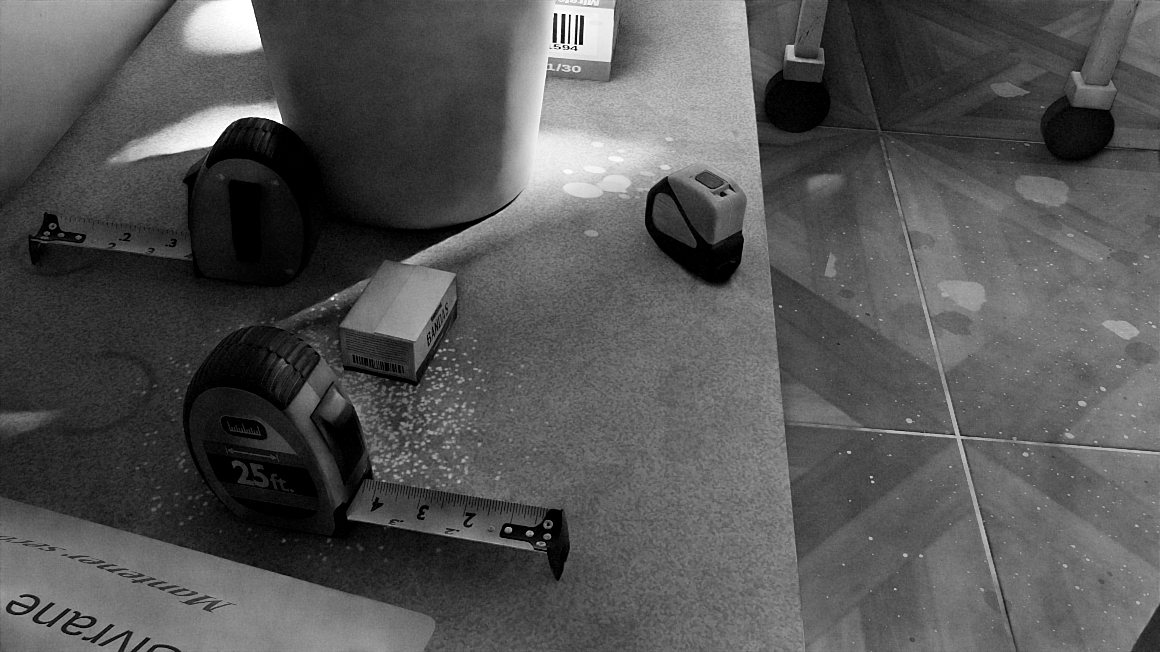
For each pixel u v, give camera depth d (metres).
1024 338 0.986
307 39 0.699
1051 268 1.068
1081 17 1.514
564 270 0.770
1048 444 0.888
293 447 0.540
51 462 0.617
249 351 0.531
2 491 0.600
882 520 0.819
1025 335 0.989
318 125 0.747
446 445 0.639
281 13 0.698
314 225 0.713
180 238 0.757
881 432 0.889
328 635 0.453
